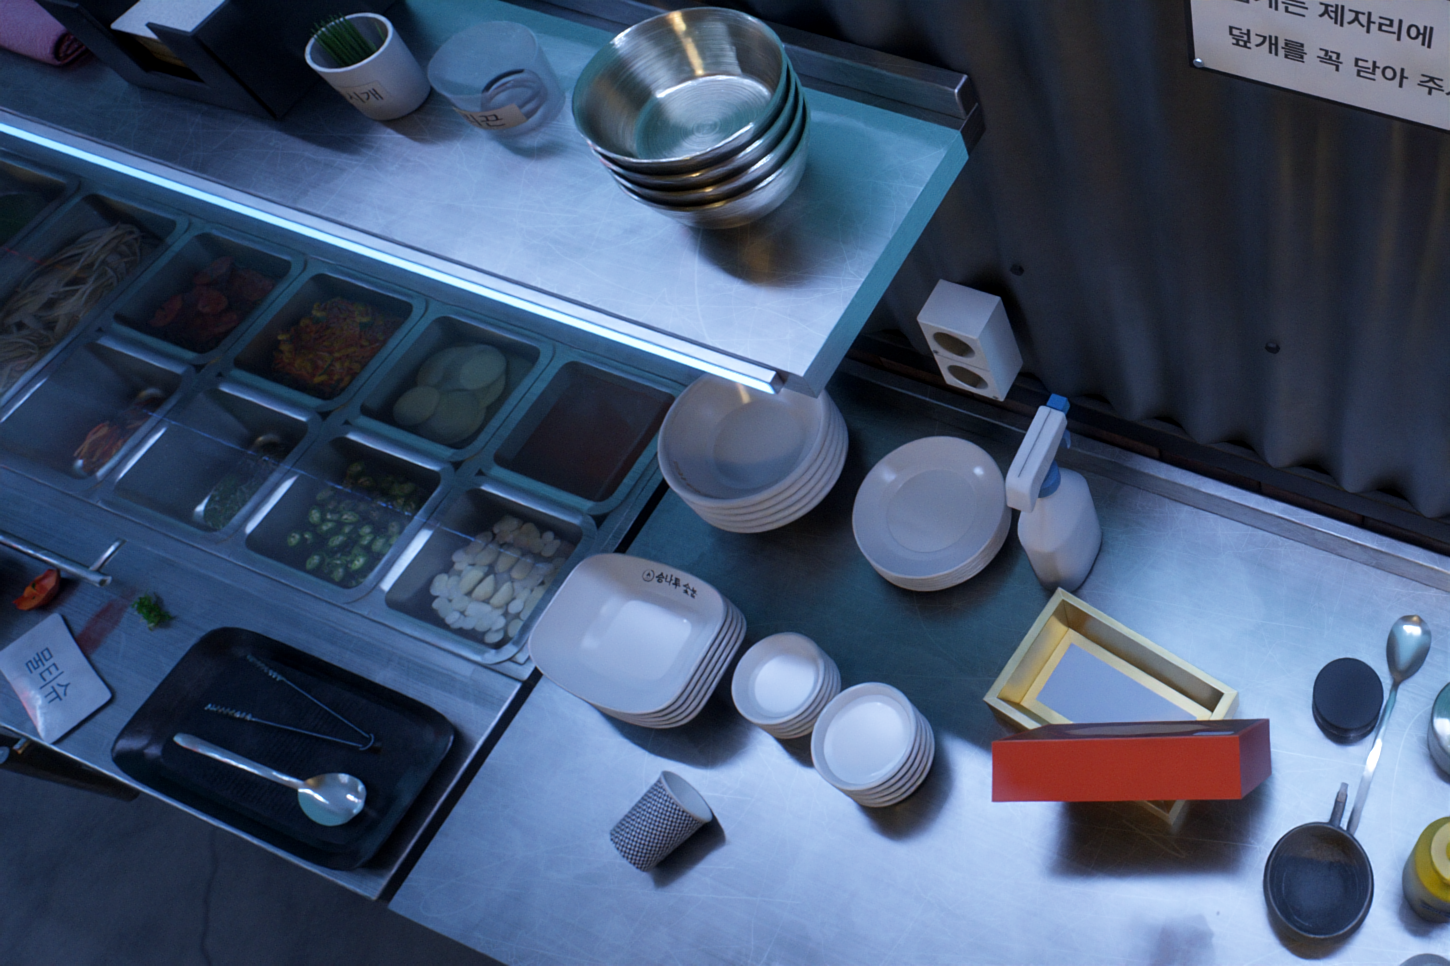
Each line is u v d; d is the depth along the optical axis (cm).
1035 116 88.9
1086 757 99.1
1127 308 106.0
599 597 118.0
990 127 90.1
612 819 113.3
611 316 78.1
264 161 84.7
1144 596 124.7
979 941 107.5
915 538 124.3
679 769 115.7
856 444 134.5
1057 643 121.7
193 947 182.2
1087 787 98.5
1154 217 93.1
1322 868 109.7
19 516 130.7
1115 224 96.0
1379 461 113.4
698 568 126.8
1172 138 83.0
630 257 79.9
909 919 108.5
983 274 111.4
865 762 108.5
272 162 84.6
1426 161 77.3
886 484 127.1
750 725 117.9
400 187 83.3
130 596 125.7
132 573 127.0
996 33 82.6
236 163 84.6
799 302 77.8
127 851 189.7
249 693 119.4
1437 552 122.8
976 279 111.8
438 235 81.0
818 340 76.2
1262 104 77.0
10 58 90.4
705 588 117.4
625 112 78.3
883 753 108.9
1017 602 124.4
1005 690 115.6
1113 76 82.3
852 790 106.0
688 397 126.3
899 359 131.2
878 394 135.6
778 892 109.8
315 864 109.8
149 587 126.2
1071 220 97.0
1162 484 127.8
